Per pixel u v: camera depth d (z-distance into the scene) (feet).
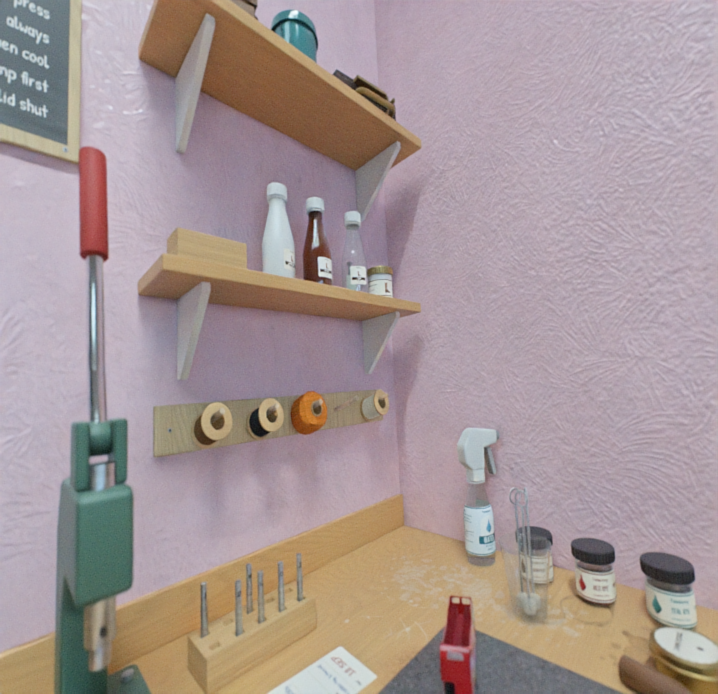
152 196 1.846
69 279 1.580
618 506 1.899
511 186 2.348
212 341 1.996
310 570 2.256
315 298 2.068
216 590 1.853
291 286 1.891
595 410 1.983
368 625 1.702
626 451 1.879
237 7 1.699
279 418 1.997
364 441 2.742
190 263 1.538
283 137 2.459
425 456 2.796
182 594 1.742
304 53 2.055
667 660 1.245
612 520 1.916
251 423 2.008
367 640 1.600
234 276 1.673
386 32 3.190
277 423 1.980
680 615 1.486
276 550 2.107
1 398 1.401
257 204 2.272
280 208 2.020
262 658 1.514
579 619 1.628
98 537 0.961
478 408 2.484
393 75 3.119
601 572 1.720
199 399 1.921
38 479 1.454
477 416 2.488
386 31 3.191
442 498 2.677
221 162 2.127
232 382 2.056
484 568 2.139
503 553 2.306
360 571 2.220
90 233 1.214
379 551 2.475
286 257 1.969
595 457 1.978
